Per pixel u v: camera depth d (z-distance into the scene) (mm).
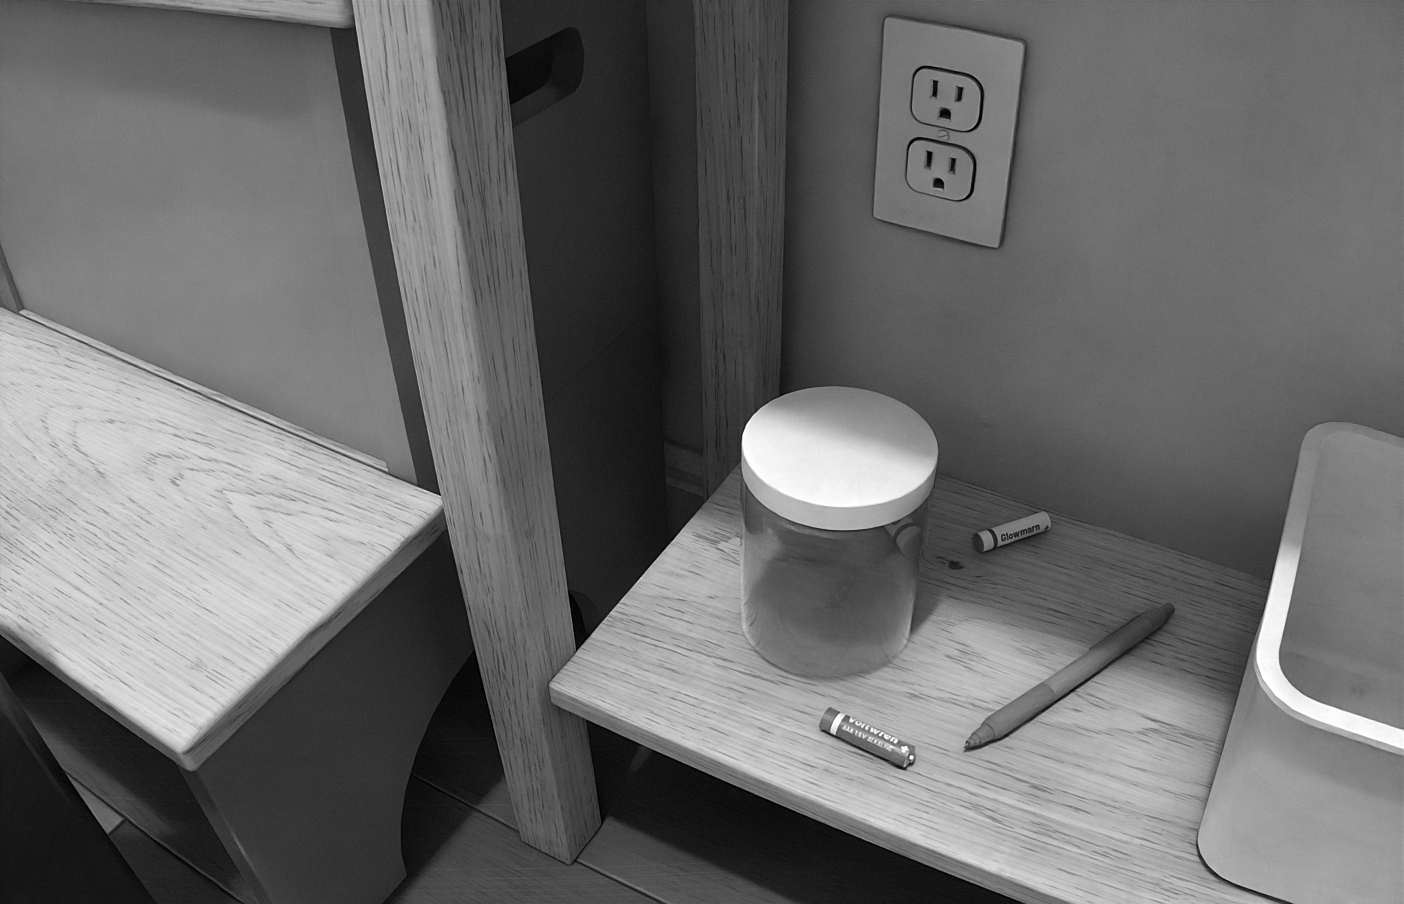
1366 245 487
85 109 512
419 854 639
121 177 527
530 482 473
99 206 553
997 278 603
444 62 348
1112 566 590
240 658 447
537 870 632
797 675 540
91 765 681
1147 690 524
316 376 533
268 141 455
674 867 633
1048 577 586
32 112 539
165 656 447
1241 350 552
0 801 380
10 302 667
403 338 492
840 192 622
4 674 730
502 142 387
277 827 509
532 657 519
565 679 541
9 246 635
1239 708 465
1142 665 536
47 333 646
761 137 561
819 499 470
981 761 497
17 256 636
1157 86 500
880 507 470
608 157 588
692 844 645
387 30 347
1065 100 527
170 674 440
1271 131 483
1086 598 573
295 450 552
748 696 531
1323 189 484
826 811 485
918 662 544
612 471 700
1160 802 474
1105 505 649
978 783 488
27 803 401
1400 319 497
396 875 616
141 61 469
